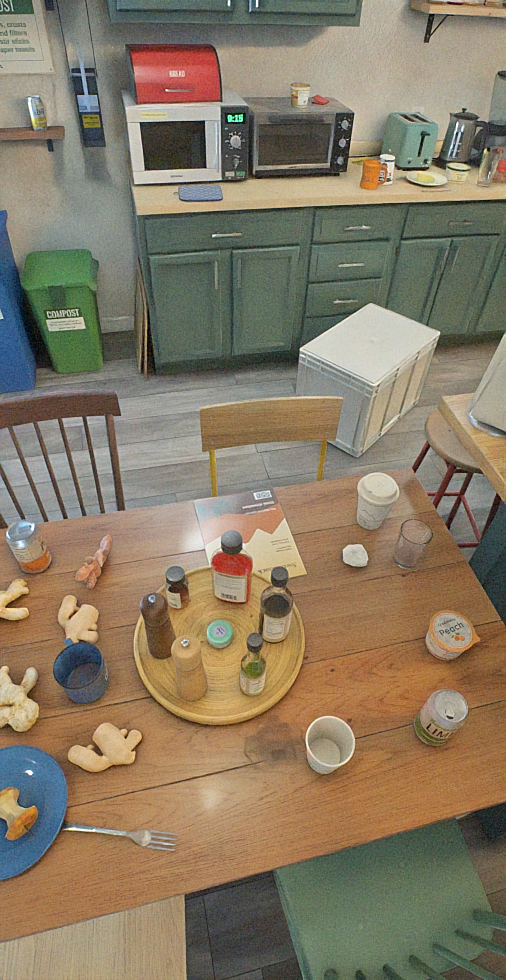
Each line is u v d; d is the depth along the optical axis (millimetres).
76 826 811
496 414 1180
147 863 787
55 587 1106
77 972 911
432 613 1097
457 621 1018
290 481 2362
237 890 1358
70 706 941
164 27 2169
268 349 2798
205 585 1092
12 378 2654
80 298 2528
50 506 2214
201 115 2097
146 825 821
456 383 2914
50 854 790
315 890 1002
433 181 2437
